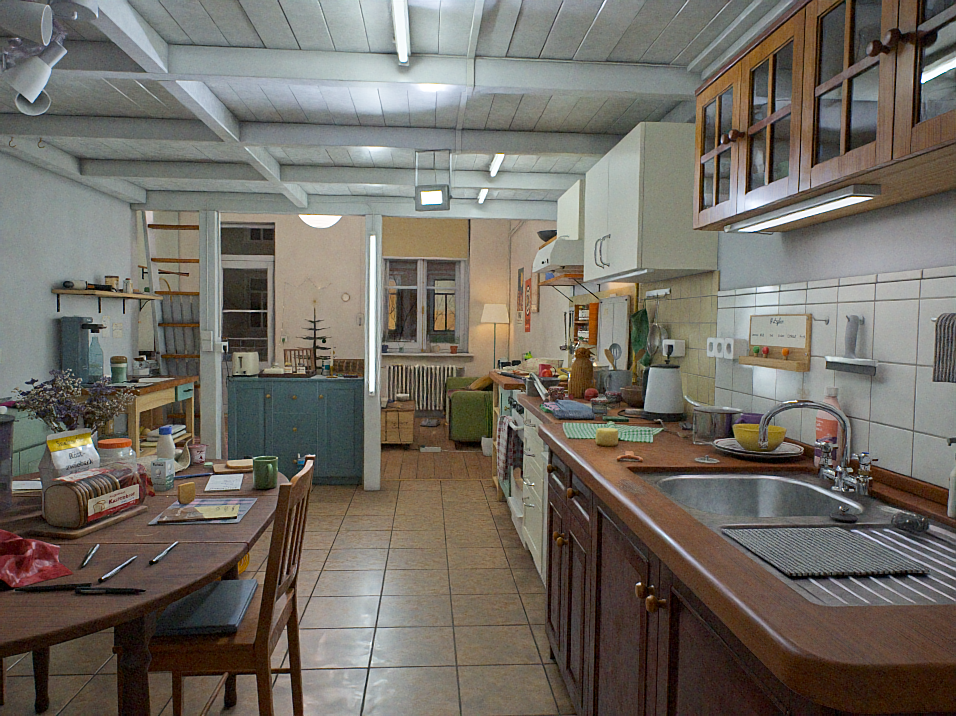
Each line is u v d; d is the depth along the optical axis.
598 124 3.145
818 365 1.902
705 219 1.990
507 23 2.096
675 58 2.356
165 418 5.480
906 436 1.551
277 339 8.886
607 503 1.569
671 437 2.253
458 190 4.760
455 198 5.068
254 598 2.024
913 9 1.143
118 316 4.721
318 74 2.327
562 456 2.089
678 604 1.250
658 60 2.376
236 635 1.785
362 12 2.040
